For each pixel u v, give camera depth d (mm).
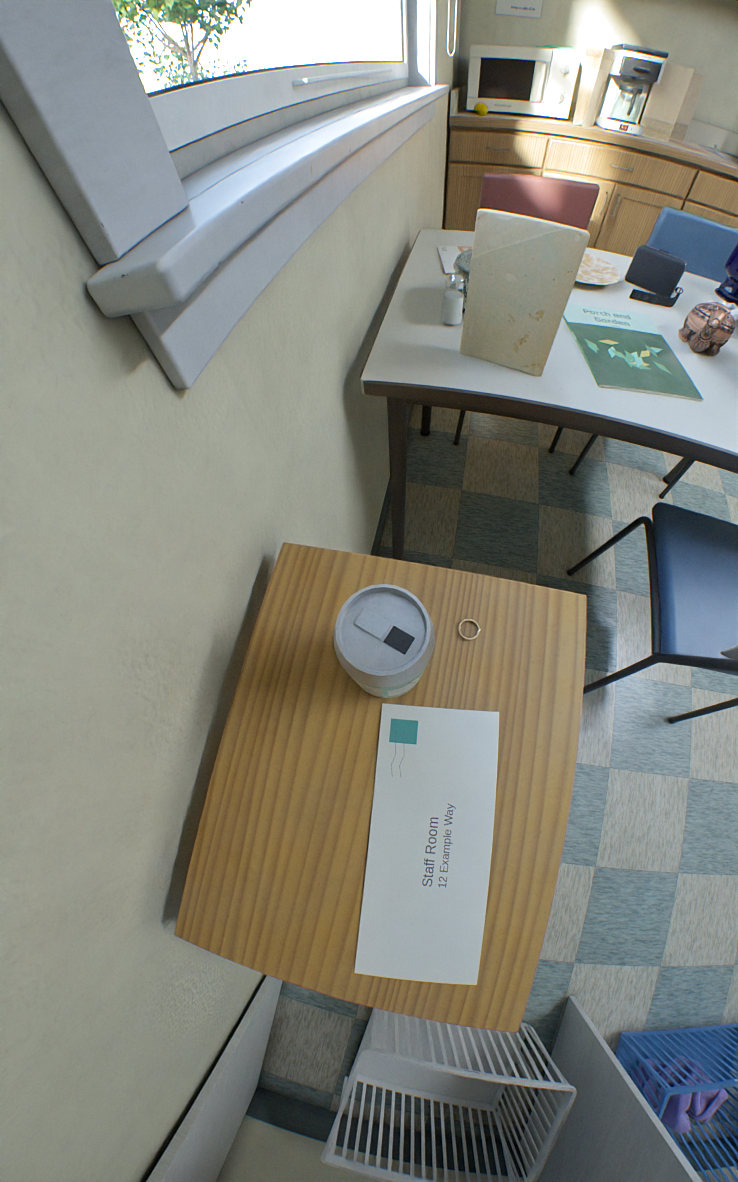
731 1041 509
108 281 115
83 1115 144
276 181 151
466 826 263
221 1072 391
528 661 304
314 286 342
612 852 838
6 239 80
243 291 214
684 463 1097
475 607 325
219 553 300
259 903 256
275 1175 430
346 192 314
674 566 624
